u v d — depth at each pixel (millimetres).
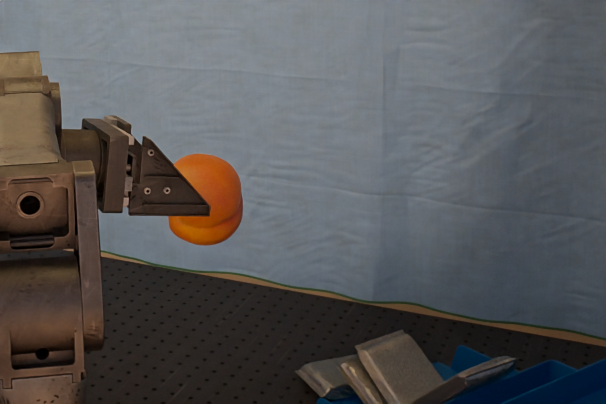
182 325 1531
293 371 1387
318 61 1591
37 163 726
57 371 680
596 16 1404
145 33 1716
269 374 1381
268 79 1632
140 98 1737
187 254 1727
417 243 1565
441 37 1501
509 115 1470
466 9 1476
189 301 1613
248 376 1377
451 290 1538
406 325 1513
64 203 729
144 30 1717
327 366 1352
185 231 1039
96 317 682
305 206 1628
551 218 1467
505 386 1193
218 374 1384
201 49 1677
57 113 916
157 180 991
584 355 1413
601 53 1406
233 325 1527
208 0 1664
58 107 916
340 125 1586
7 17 1854
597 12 1403
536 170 1468
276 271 1666
